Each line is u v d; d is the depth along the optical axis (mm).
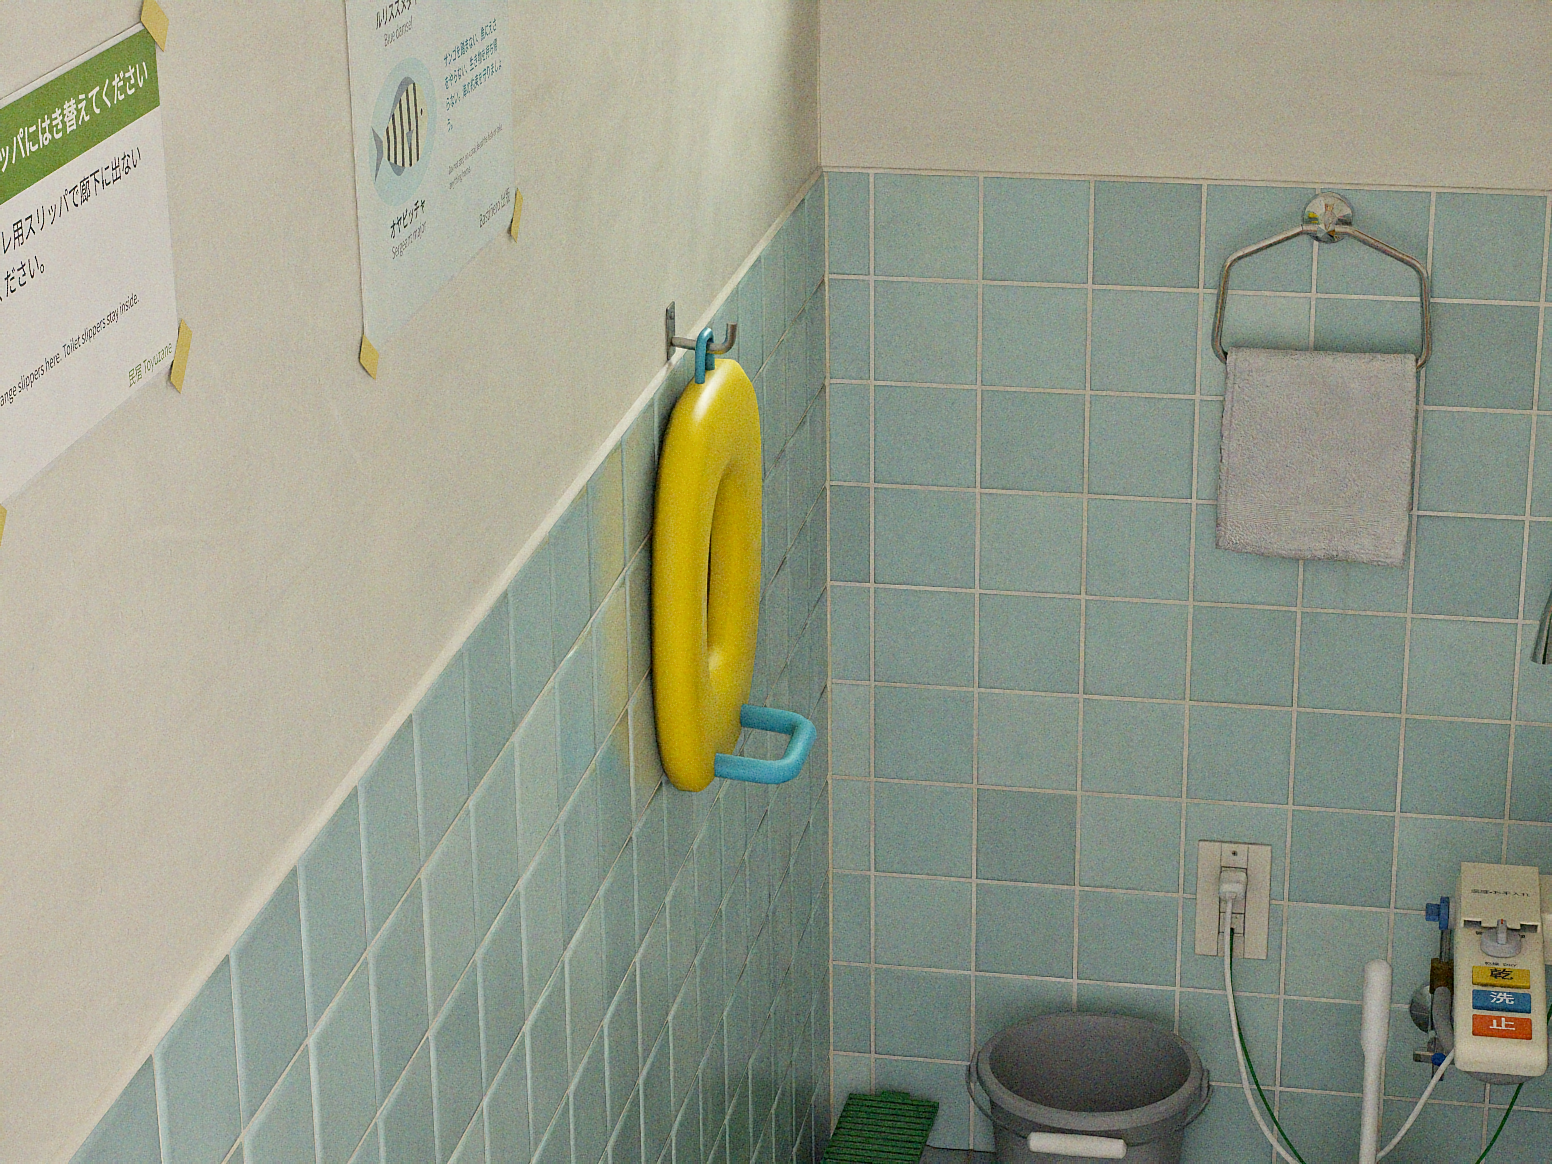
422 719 1882
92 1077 1446
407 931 1876
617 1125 2440
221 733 1582
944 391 3113
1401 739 3147
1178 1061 3190
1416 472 3057
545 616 2142
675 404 2460
